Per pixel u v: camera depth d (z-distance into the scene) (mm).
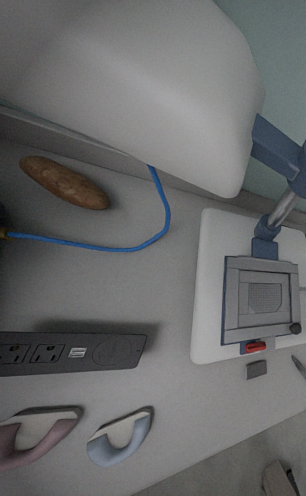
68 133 256
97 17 82
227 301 276
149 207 341
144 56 92
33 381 228
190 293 351
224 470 976
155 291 319
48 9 76
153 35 94
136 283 307
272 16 172
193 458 301
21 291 237
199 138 118
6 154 254
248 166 347
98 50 86
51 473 221
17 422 209
